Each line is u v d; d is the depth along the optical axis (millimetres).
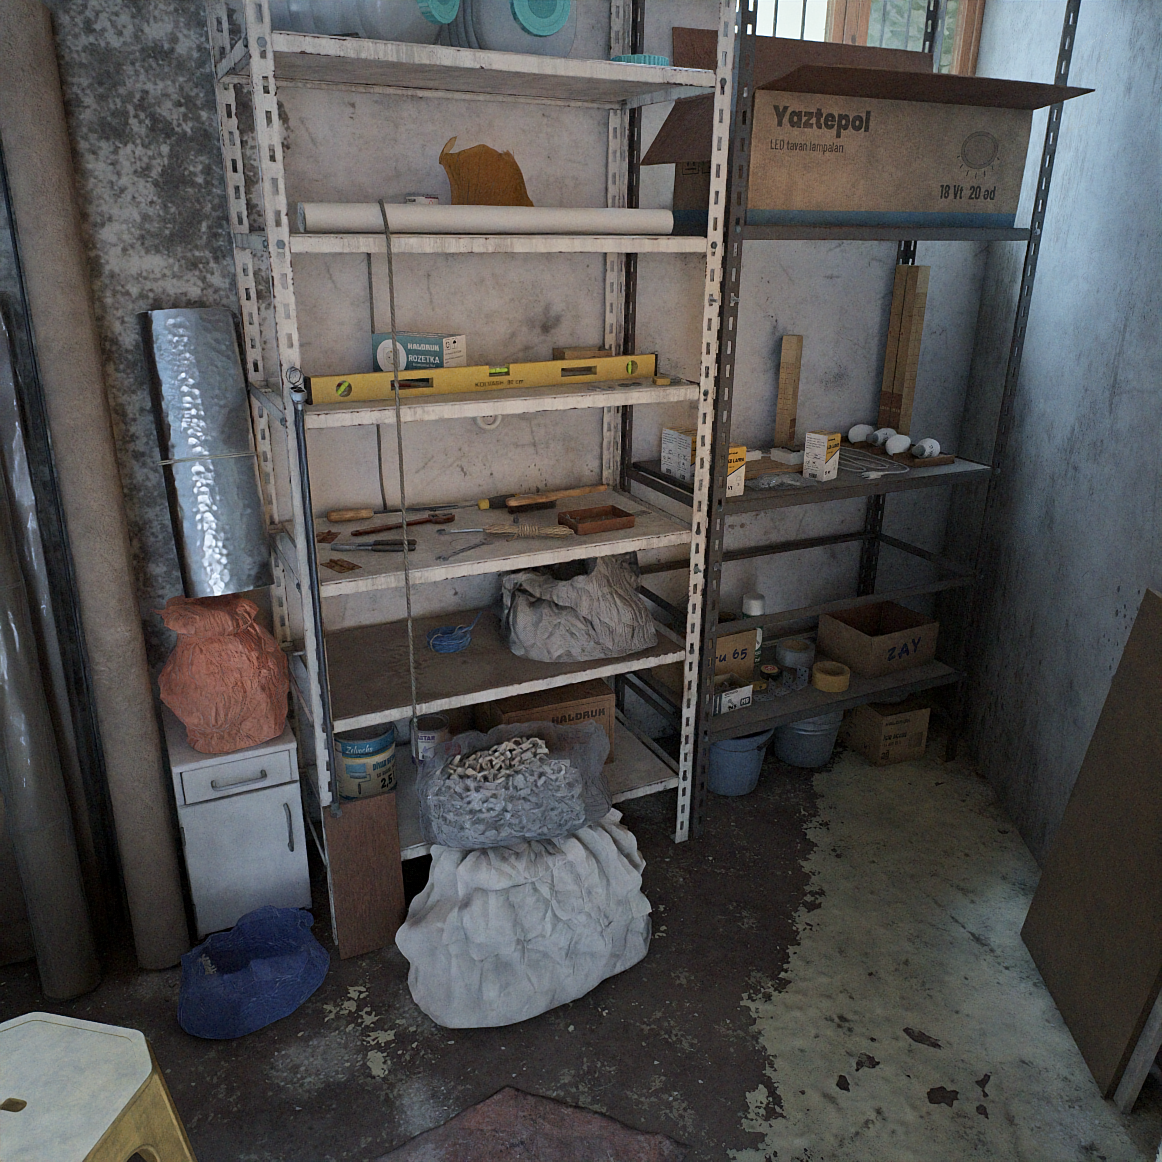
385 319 2217
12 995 1979
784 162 2076
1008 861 2432
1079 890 1959
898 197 2229
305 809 2277
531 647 2242
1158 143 1963
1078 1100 1769
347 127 2056
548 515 2297
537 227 1885
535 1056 1847
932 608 3351
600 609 2231
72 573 1971
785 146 2065
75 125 1846
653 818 2591
